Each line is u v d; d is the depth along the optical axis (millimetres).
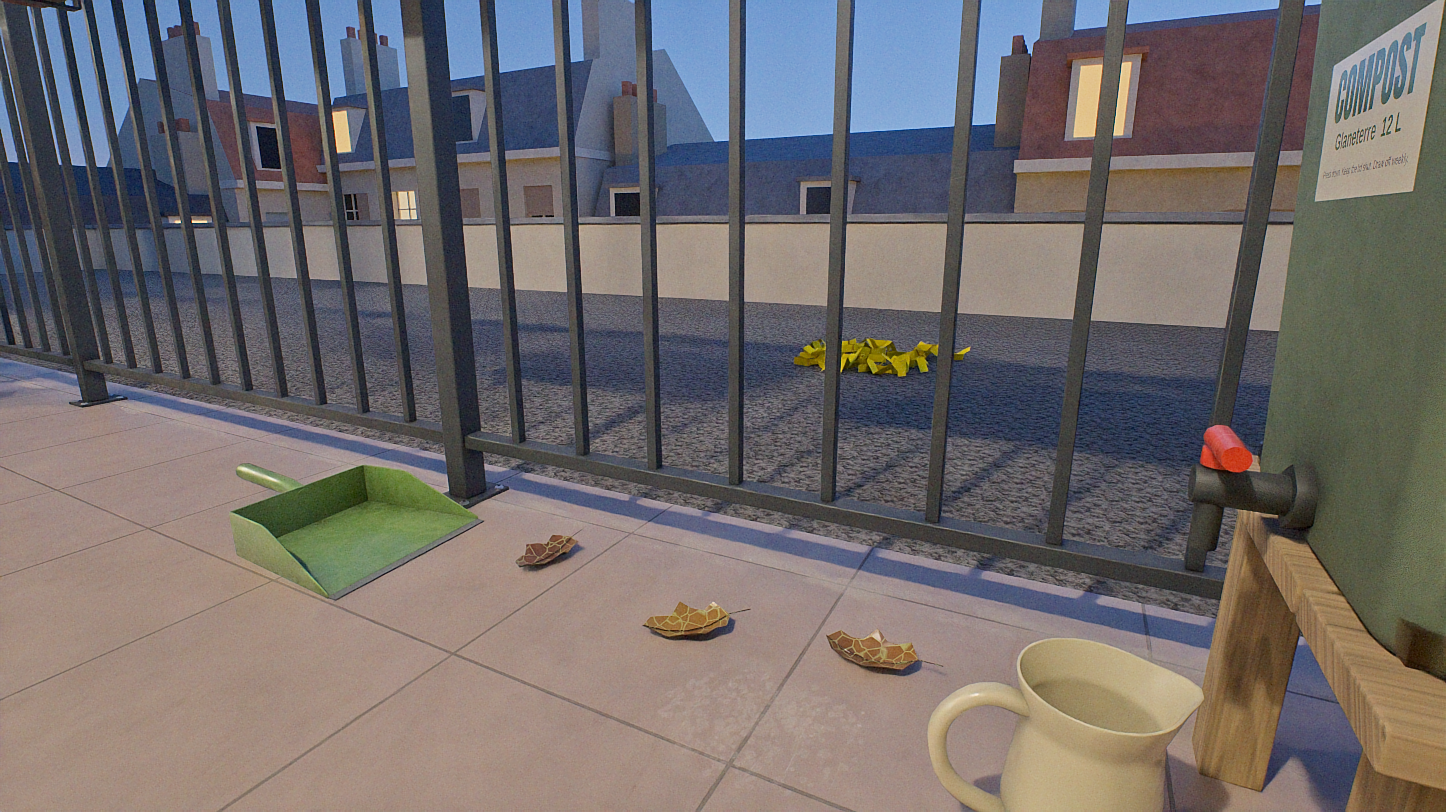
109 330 2759
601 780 503
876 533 914
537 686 607
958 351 2239
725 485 797
